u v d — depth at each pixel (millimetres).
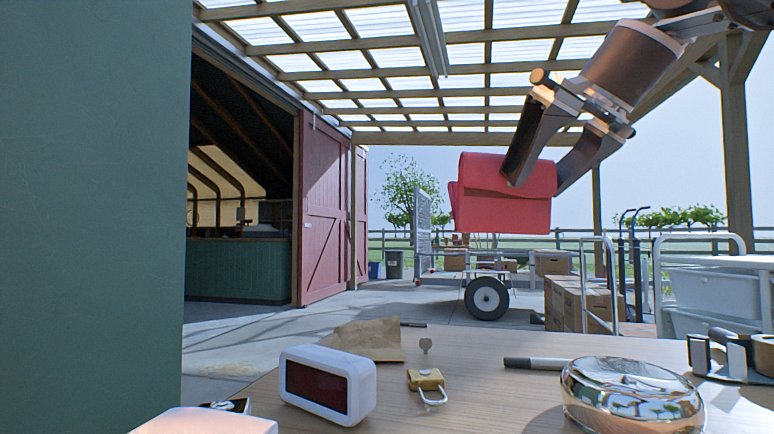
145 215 589
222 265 5059
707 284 1102
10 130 423
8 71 422
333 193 5739
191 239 5201
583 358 448
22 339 430
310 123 4962
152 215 602
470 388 487
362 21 3130
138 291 575
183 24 671
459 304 4926
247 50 3628
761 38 2121
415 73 3775
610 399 359
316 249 5127
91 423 504
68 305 478
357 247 6783
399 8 2894
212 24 3215
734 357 562
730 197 2330
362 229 7078
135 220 572
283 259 4875
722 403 443
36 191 446
